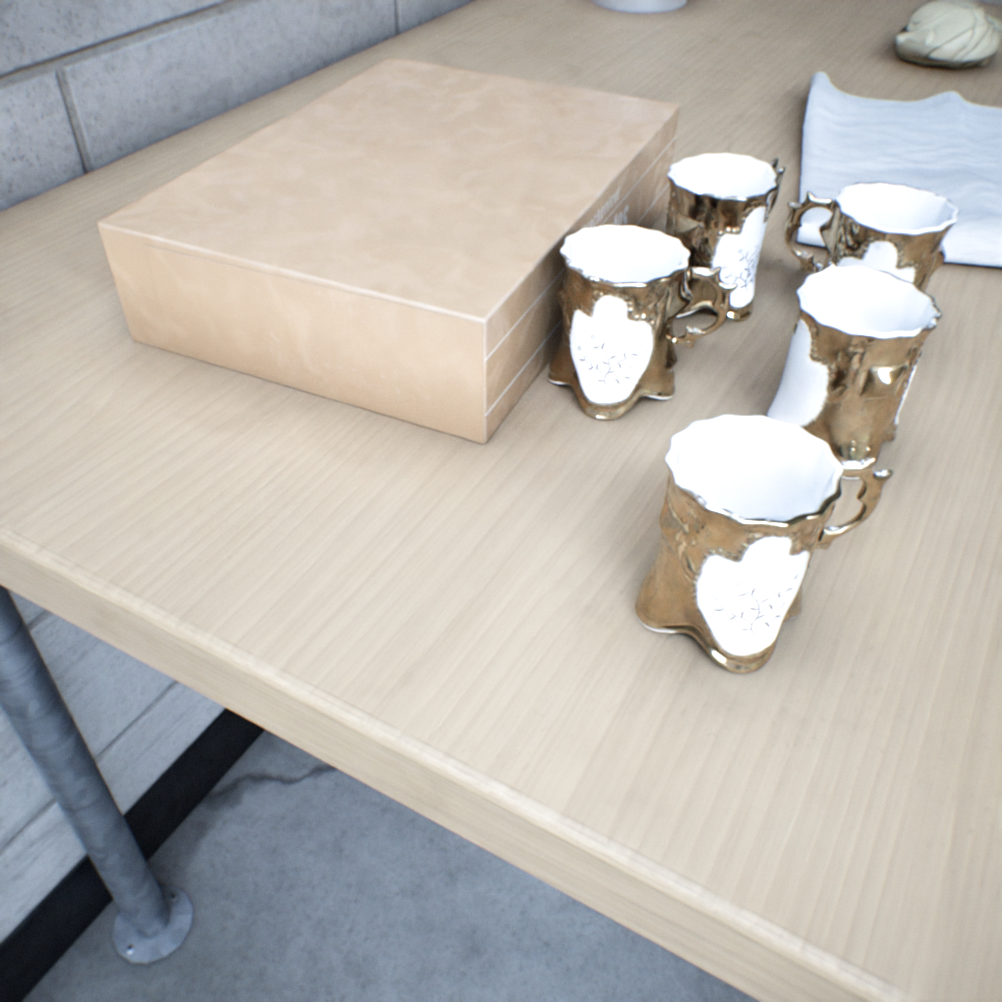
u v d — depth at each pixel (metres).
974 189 0.627
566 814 0.307
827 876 0.293
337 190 0.503
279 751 1.174
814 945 0.277
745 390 0.489
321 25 0.855
